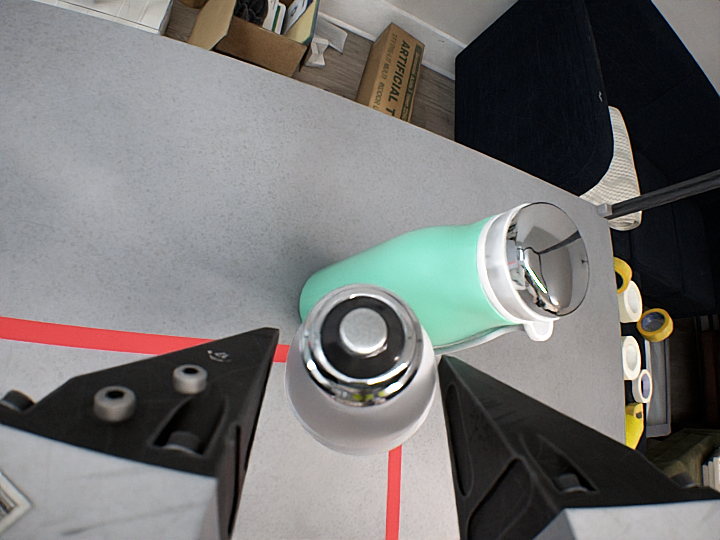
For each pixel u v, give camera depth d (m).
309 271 0.341
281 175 0.347
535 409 0.086
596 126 0.834
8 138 0.241
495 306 0.167
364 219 0.382
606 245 0.622
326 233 0.358
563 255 0.156
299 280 0.335
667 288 1.490
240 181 0.326
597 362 0.541
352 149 0.392
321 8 1.317
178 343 0.276
